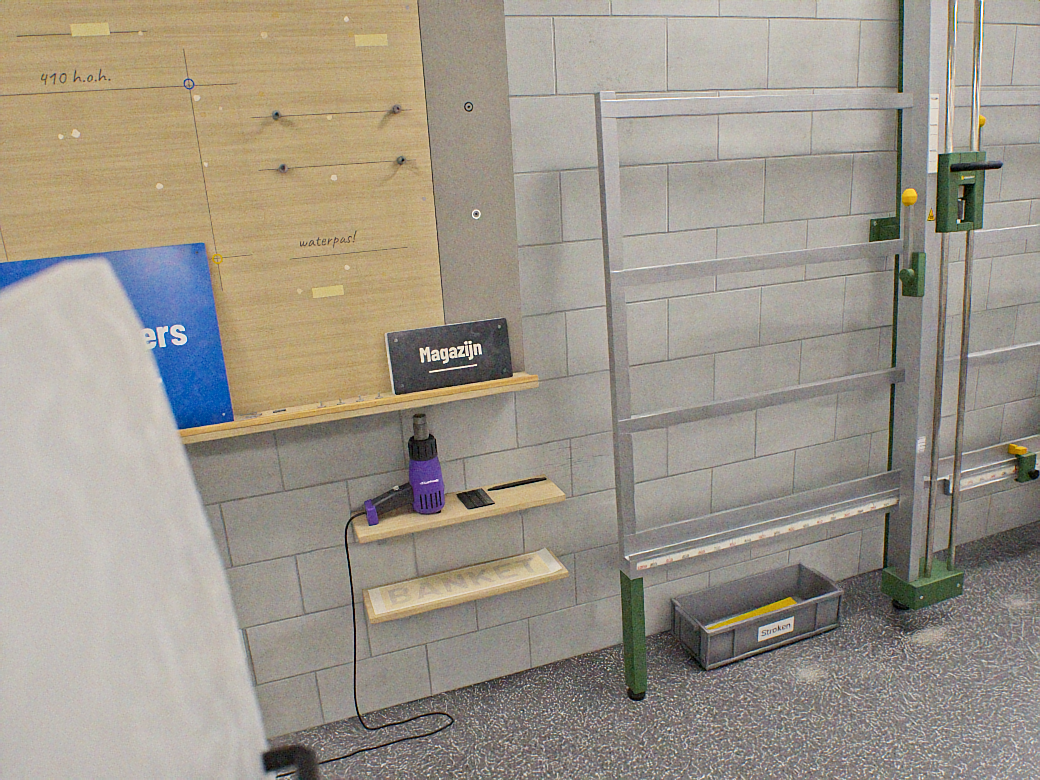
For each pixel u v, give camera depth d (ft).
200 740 1.210
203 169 5.122
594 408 6.836
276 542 6.182
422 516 6.160
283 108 5.186
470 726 6.662
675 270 6.167
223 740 1.383
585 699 6.909
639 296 6.686
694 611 7.721
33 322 1.031
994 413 8.635
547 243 6.271
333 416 5.554
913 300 6.745
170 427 1.713
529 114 5.936
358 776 6.169
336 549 6.373
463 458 6.539
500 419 6.556
